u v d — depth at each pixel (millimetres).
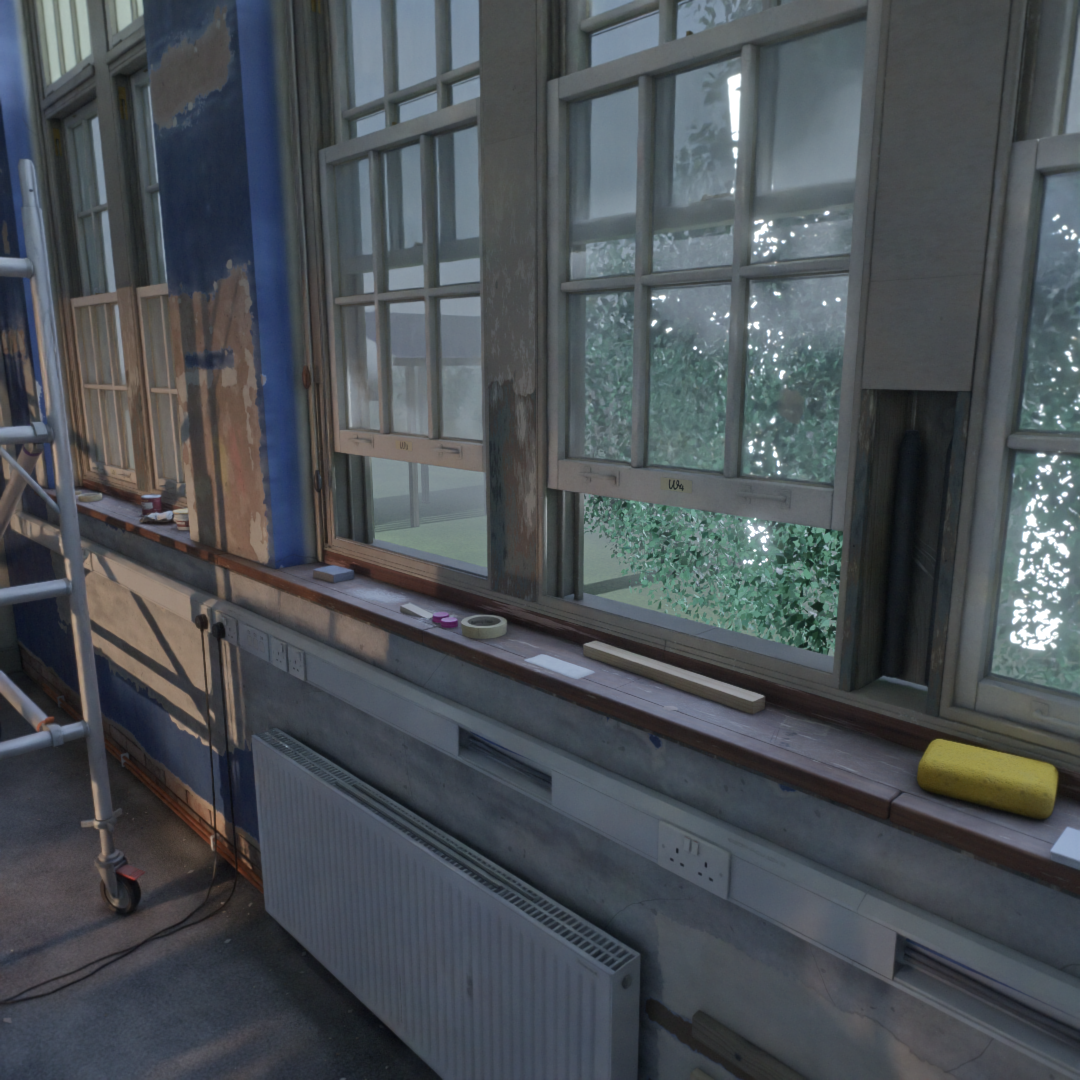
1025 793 1154
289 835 2514
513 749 1797
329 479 2562
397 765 2236
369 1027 2405
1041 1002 1139
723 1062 1571
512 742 1811
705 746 1434
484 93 1853
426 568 2272
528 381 1887
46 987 2560
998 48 1147
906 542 1423
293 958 2683
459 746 2003
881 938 1246
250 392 2517
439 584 2233
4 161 3913
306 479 2595
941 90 1205
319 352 2494
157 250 3463
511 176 1831
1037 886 1127
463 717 1932
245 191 2361
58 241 3999
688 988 1607
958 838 1147
